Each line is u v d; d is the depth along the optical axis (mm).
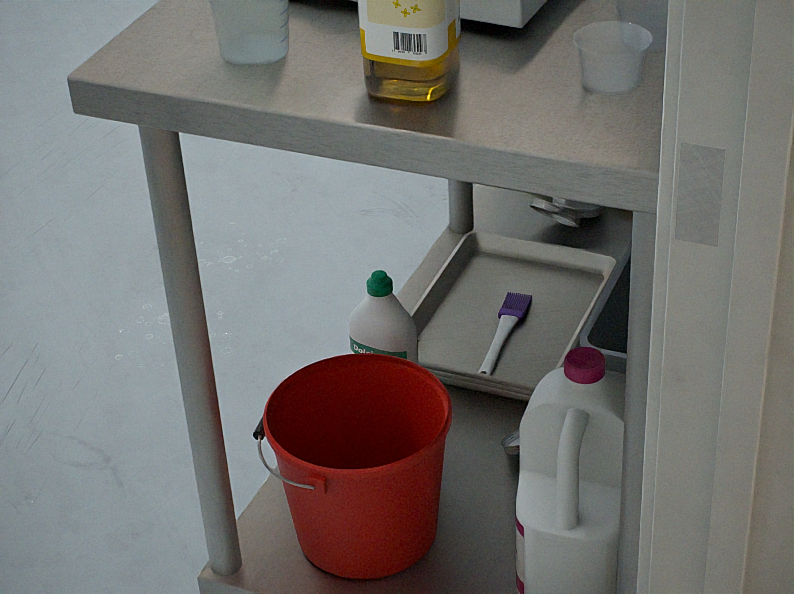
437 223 2912
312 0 1595
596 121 1364
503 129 1361
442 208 2953
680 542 1300
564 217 2374
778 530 1251
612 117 1369
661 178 1120
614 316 2093
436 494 1830
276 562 1876
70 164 3157
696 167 1097
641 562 1339
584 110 1381
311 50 1503
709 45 1042
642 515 1308
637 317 1413
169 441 2441
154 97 1456
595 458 1703
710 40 1040
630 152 1319
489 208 2495
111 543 2262
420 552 1856
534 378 2109
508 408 2089
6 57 3566
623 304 2127
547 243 2330
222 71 1477
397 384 1893
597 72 1438
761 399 1172
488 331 2200
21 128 3289
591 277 2295
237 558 1859
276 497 1969
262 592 1837
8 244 2925
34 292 2792
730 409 1188
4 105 3377
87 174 3121
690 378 1202
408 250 2843
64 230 2956
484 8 1505
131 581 2198
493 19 1507
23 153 3202
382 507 1764
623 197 1315
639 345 1429
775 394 1179
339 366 1890
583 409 1663
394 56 1382
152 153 1532
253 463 2389
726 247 1124
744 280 1119
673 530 1296
